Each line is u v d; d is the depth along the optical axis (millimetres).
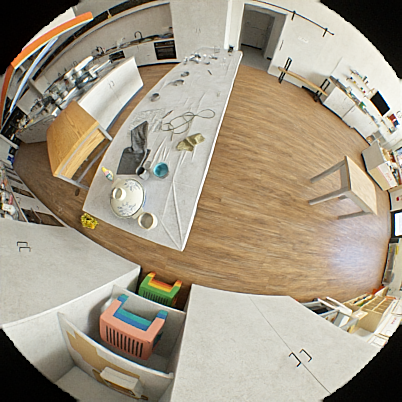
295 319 604
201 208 1478
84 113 654
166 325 669
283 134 1714
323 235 1365
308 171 1574
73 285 444
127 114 1852
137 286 1232
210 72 1021
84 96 950
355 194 736
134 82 1688
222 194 1509
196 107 876
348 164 794
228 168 1578
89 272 674
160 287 1048
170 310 702
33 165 1801
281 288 1245
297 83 2112
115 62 1194
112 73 1129
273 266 1317
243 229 1422
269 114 1811
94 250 1079
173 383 141
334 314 631
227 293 1126
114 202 591
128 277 988
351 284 1097
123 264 1104
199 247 1388
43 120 949
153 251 1380
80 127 615
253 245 1381
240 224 1434
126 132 838
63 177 643
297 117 1833
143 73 2266
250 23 1707
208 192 1516
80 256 805
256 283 1280
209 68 1063
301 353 226
